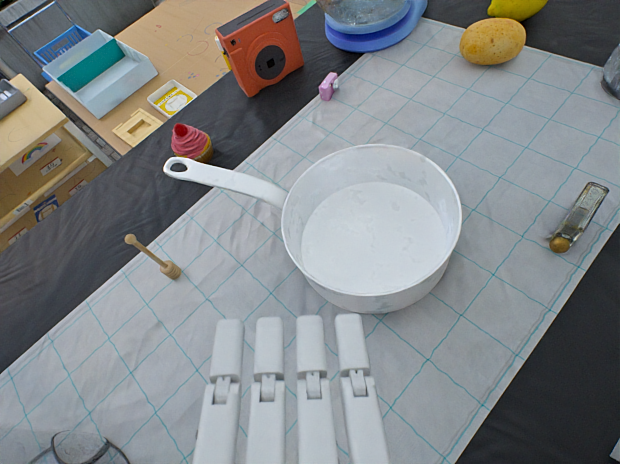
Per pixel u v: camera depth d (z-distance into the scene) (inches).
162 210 22.92
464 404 14.12
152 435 16.04
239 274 19.29
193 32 40.51
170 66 37.91
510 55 21.72
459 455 13.34
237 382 6.51
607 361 13.85
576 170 18.15
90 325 19.67
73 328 19.81
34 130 32.79
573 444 12.82
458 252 17.30
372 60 25.93
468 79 22.94
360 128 22.77
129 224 22.92
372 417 5.67
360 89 24.64
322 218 19.69
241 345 6.71
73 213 24.57
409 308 16.45
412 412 14.36
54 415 17.48
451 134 21.00
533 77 21.87
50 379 18.53
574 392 13.58
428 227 18.05
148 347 18.26
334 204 19.99
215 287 19.20
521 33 21.23
